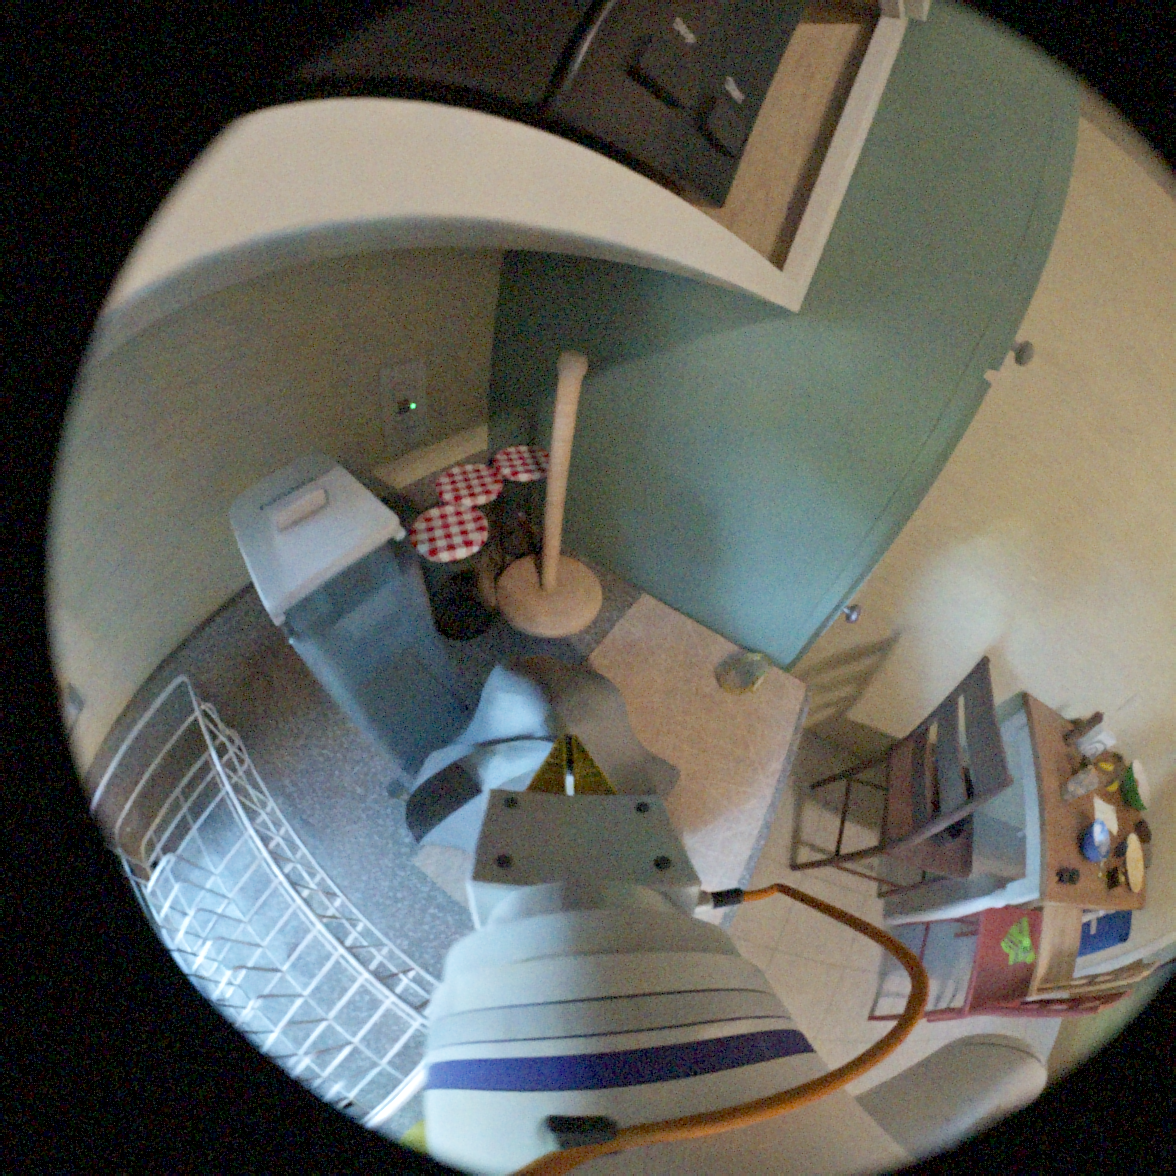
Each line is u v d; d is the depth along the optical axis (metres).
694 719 0.440
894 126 0.142
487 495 0.404
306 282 0.174
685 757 0.401
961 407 0.272
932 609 0.999
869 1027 0.562
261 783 0.185
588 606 0.503
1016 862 1.101
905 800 0.882
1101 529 0.618
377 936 0.161
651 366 0.387
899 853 0.754
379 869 0.211
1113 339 0.383
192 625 0.180
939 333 0.248
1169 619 0.534
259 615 0.268
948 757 0.703
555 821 0.126
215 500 0.185
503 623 0.461
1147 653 0.623
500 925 0.062
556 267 0.356
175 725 0.138
